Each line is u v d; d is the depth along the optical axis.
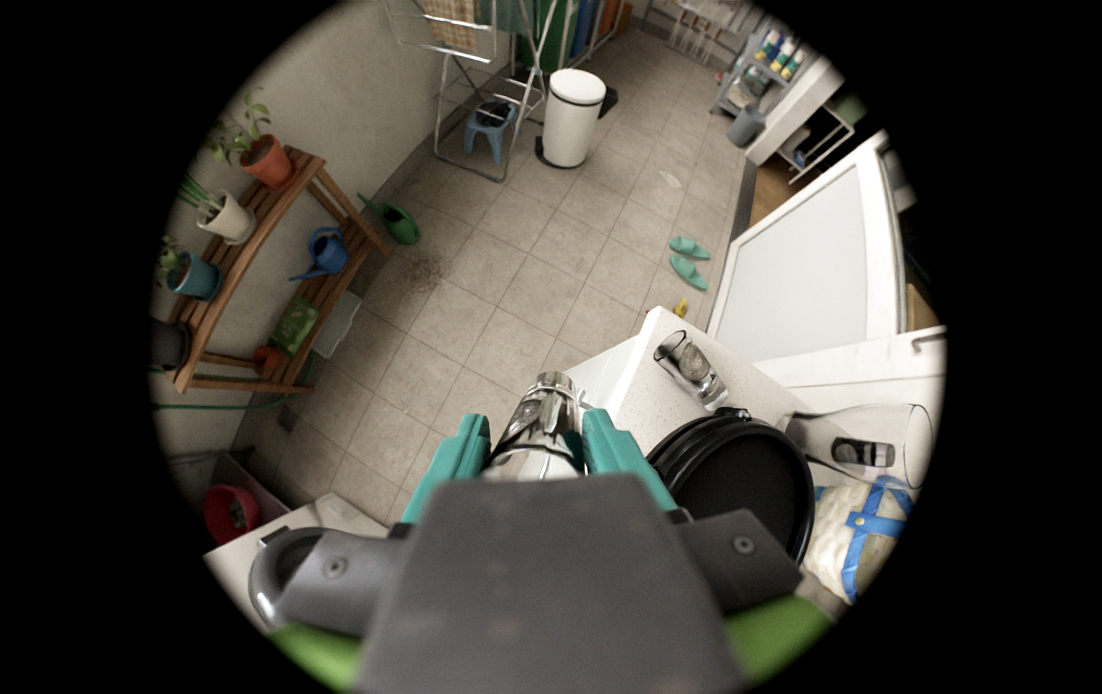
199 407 0.644
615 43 1.713
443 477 0.079
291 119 0.594
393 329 1.149
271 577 0.443
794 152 1.482
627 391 0.293
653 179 1.443
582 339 1.233
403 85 0.896
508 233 1.281
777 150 1.472
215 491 0.699
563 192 1.355
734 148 1.611
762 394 0.312
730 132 1.580
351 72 0.667
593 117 1.084
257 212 0.571
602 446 0.097
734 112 1.560
